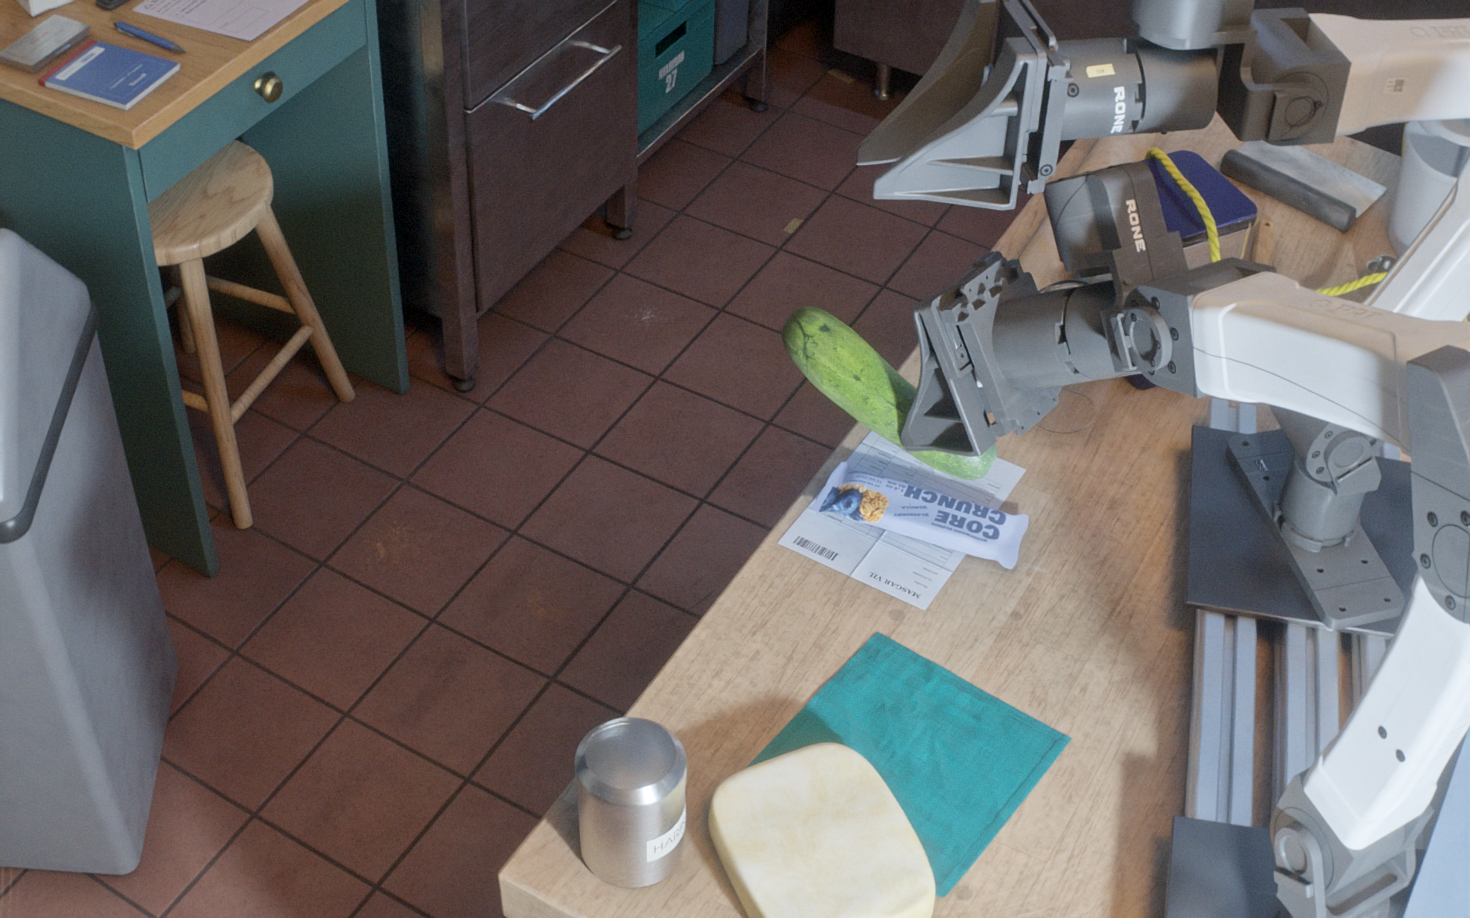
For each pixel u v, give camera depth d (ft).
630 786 3.959
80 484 6.567
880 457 4.860
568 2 8.913
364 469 9.085
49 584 6.175
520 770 7.754
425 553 8.677
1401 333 2.800
